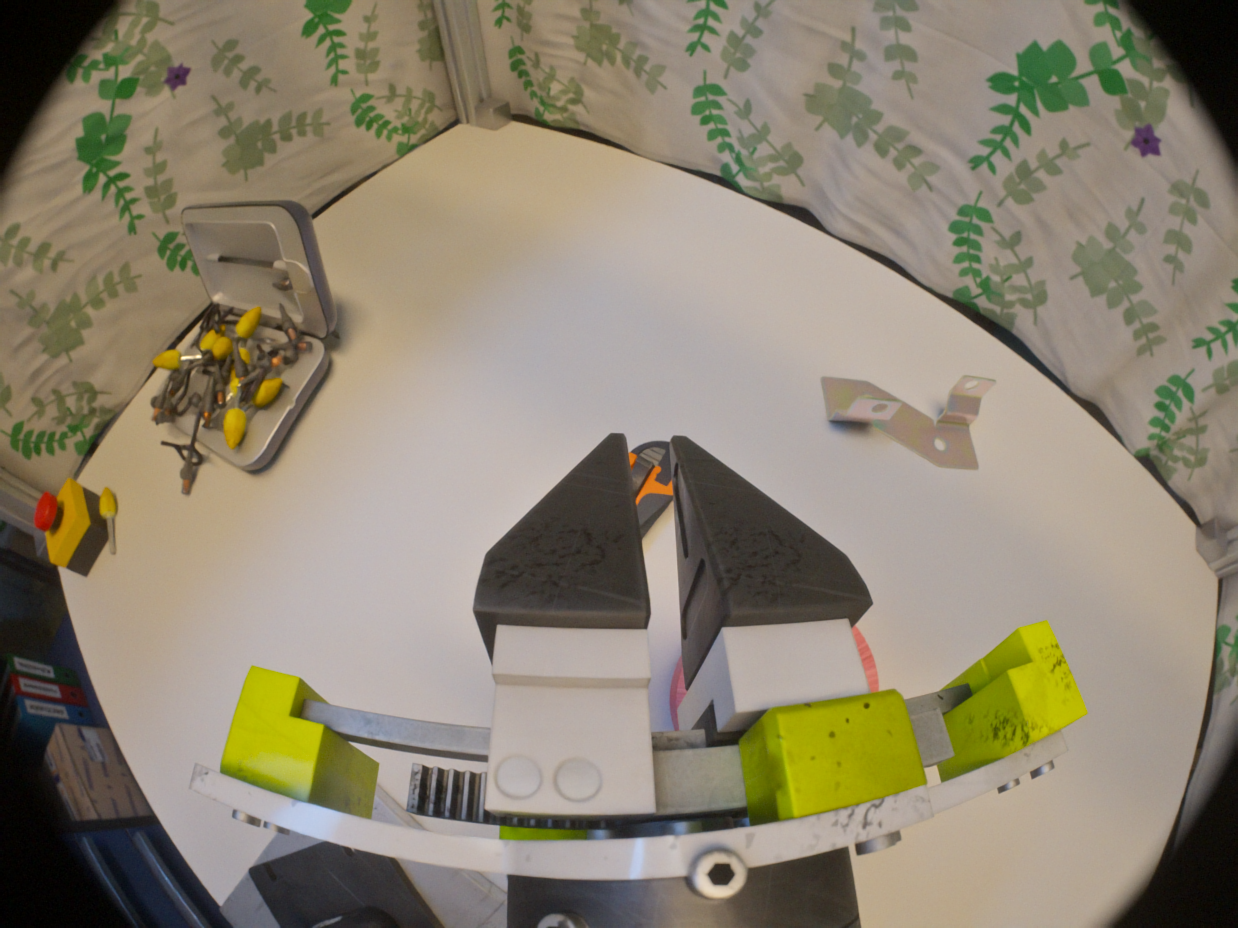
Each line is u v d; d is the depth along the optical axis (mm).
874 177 374
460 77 502
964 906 176
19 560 658
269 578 293
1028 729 53
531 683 64
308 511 317
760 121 398
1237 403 198
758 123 401
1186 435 274
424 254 440
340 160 483
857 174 382
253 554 300
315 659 269
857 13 260
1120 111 160
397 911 178
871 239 435
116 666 243
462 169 516
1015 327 394
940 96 270
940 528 309
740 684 63
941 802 52
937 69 251
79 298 262
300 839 199
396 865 197
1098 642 255
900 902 188
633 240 440
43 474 280
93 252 260
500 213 466
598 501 91
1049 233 292
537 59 477
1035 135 232
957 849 201
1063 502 314
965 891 182
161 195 299
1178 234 180
